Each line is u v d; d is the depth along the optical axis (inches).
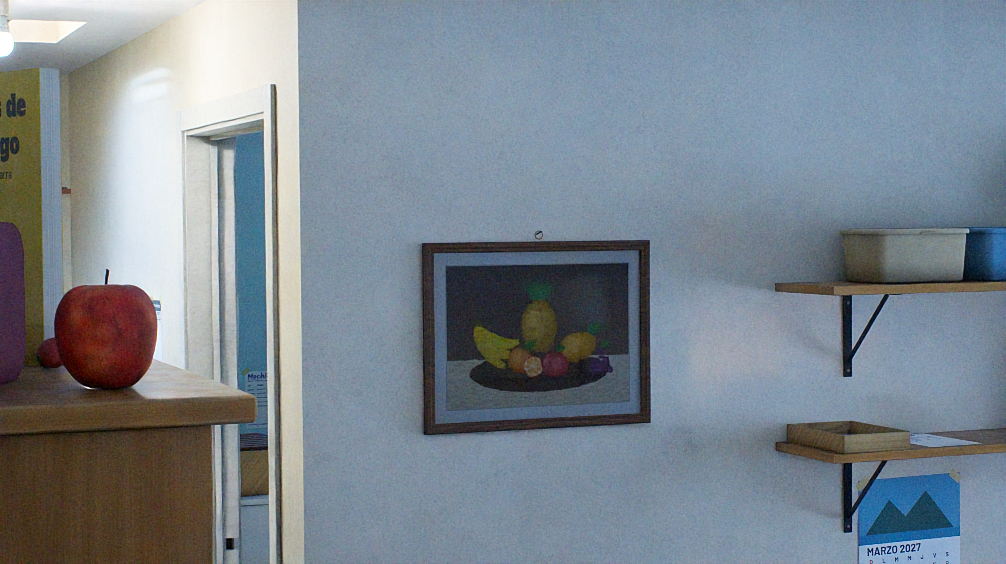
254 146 270.64
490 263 150.82
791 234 161.82
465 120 150.07
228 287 187.15
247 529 197.89
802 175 162.05
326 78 145.58
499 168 151.32
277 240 151.91
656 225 156.85
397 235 148.19
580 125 153.92
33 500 43.65
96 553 44.24
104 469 44.25
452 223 149.93
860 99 164.04
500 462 152.15
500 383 151.48
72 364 46.44
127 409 44.10
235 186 187.58
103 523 44.28
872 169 164.73
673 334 157.78
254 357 271.62
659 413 157.51
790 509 162.64
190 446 45.01
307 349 145.68
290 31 146.64
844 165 163.63
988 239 160.03
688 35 157.43
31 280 54.82
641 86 155.92
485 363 150.93
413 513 149.44
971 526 169.91
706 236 158.68
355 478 147.50
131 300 46.52
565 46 153.19
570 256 153.48
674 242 157.54
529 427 152.17
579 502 154.95
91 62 240.62
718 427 159.69
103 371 46.37
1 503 43.37
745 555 161.08
